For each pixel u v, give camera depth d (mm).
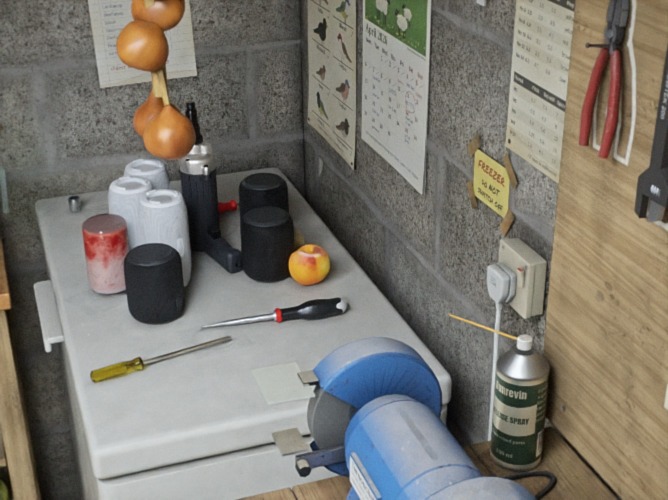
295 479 1570
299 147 2430
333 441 1202
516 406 1286
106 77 2207
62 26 2137
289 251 1855
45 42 2139
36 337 2411
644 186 1030
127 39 1079
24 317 2380
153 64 1093
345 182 2176
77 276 1904
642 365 1120
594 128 1134
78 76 2192
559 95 1300
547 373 1281
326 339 1691
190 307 1793
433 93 1676
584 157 1164
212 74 2287
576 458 1355
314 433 1188
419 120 1738
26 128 2201
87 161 2273
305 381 1153
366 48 1924
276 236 1822
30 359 2427
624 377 1158
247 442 1511
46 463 2562
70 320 1758
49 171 2255
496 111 1477
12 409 1948
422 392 1201
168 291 1709
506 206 1487
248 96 2334
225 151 2371
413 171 1794
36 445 2531
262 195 1963
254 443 1517
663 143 992
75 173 2278
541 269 1402
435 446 1051
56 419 2519
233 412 1510
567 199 1214
